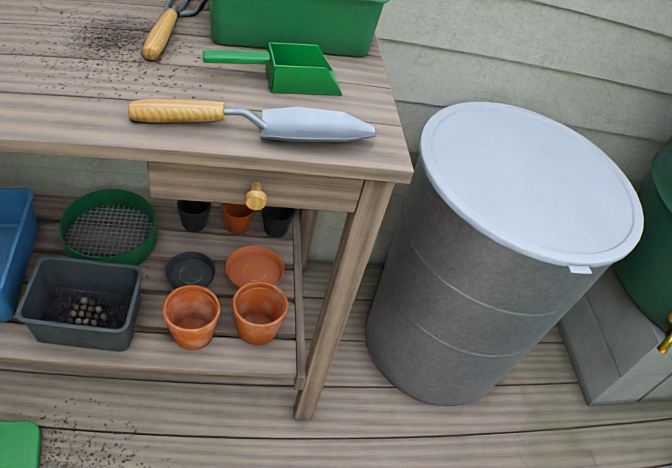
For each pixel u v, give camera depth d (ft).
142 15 2.744
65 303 3.610
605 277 4.739
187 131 2.113
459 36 3.726
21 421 3.628
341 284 2.905
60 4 2.699
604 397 4.688
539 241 3.003
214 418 4.094
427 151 3.369
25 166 4.242
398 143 2.328
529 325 3.531
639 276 4.076
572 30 3.743
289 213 4.488
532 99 4.188
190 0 2.968
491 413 4.590
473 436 4.403
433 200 3.288
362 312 5.111
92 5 2.743
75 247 3.980
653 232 3.881
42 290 3.478
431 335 3.867
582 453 4.447
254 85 2.438
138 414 3.979
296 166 2.136
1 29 2.428
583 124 4.404
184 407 4.105
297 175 2.245
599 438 4.582
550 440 4.492
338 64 2.725
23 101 2.060
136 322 3.648
